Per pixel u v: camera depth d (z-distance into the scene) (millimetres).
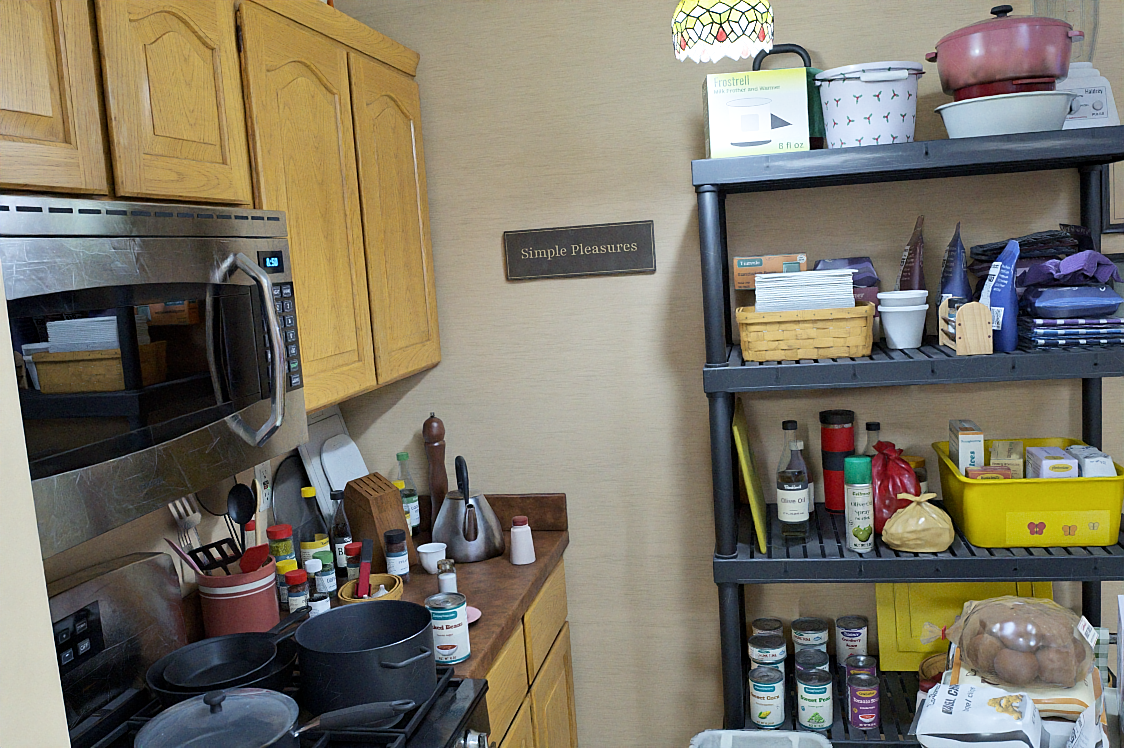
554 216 2483
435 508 2564
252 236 1537
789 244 2375
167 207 1315
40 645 366
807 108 1934
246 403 1493
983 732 1372
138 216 1252
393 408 2641
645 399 2498
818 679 2094
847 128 1924
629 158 2426
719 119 1947
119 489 1185
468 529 2327
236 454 1453
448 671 1654
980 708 1399
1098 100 2002
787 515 2131
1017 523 1949
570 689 2568
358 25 2113
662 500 2524
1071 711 1456
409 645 1503
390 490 2345
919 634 2336
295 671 1774
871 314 1978
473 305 2557
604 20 2393
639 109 2405
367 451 2673
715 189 1946
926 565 1948
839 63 2296
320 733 1464
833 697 2232
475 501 2381
